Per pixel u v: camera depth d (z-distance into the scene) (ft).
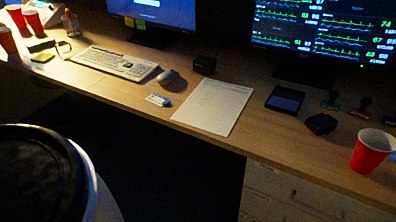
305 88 3.441
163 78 3.531
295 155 2.595
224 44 4.489
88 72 3.902
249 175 2.905
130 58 4.079
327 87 3.375
